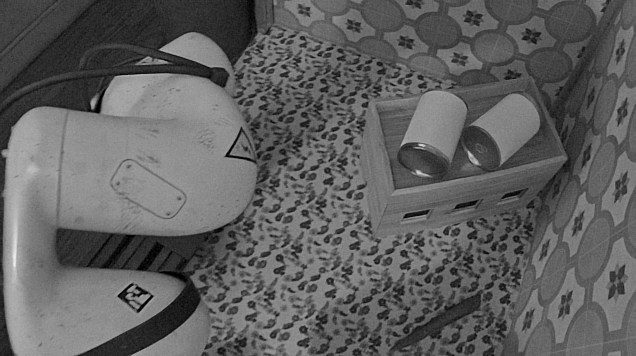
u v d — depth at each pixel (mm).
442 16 843
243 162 301
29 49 2158
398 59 981
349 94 953
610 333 314
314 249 719
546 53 755
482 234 685
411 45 934
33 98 2012
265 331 620
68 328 226
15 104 1993
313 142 879
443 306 605
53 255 263
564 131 722
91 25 2344
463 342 553
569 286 431
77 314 235
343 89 964
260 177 835
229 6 1867
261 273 697
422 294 628
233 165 296
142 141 286
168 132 299
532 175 600
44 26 2209
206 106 327
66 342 222
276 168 846
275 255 719
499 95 716
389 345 574
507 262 635
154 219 273
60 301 238
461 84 925
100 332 232
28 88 335
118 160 272
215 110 323
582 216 487
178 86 349
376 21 945
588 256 419
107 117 301
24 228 239
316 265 697
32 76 2116
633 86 471
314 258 707
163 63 380
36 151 256
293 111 938
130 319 244
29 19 2133
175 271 308
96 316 238
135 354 232
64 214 258
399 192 593
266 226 761
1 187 1665
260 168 850
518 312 547
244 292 674
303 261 705
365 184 794
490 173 588
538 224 657
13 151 258
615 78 546
